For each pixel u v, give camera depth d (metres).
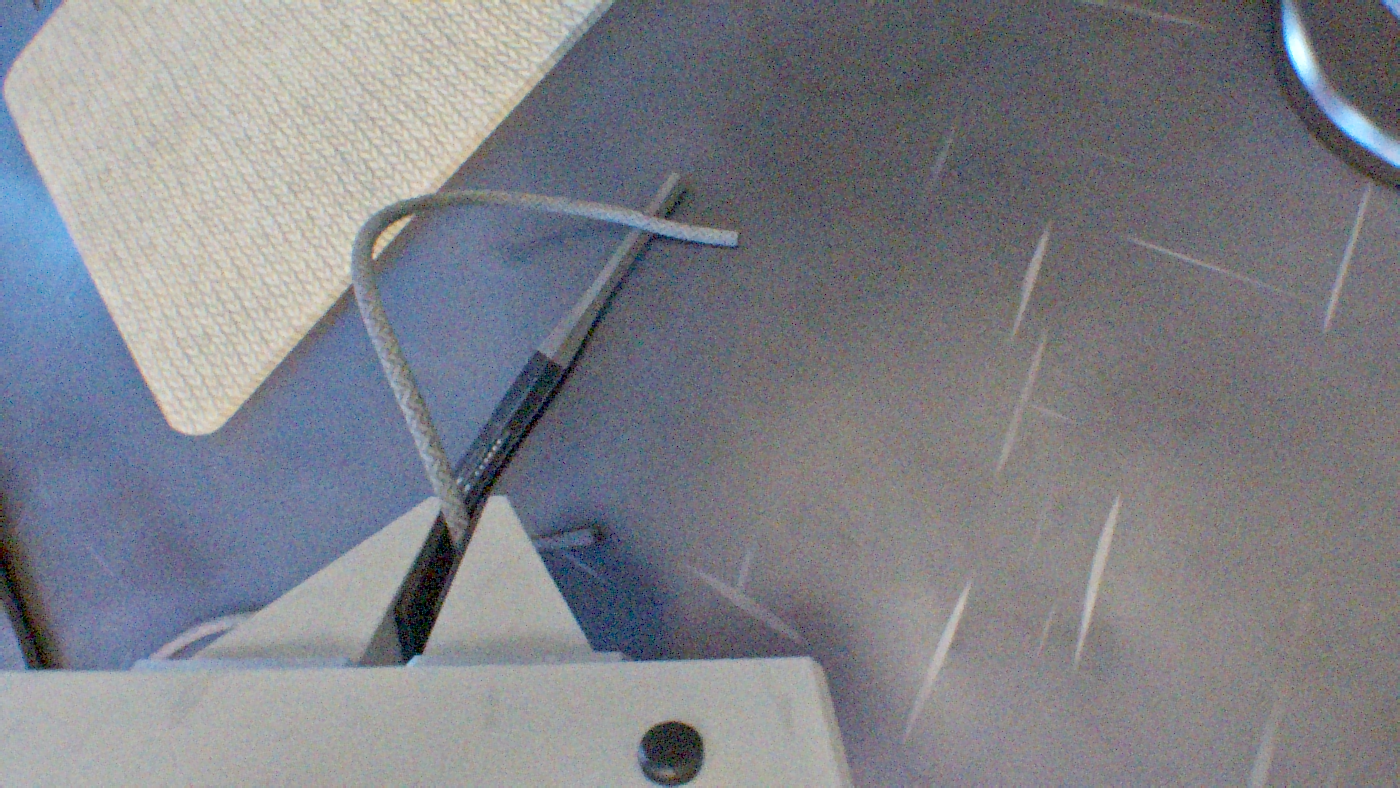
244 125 0.266
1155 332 0.159
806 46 0.204
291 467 0.226
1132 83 0.173
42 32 0.332
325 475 0.221
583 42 0.229
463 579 0.115
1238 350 0.153
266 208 0.251
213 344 0.244
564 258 0.212
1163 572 0.148
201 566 0.228
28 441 0.269
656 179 0.209
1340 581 0.138
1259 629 0.141
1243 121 0.163
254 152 0.260
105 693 0.070
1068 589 0.153
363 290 0.132
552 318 0.208
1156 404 0.156
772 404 0.182
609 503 0.190
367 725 0.068
